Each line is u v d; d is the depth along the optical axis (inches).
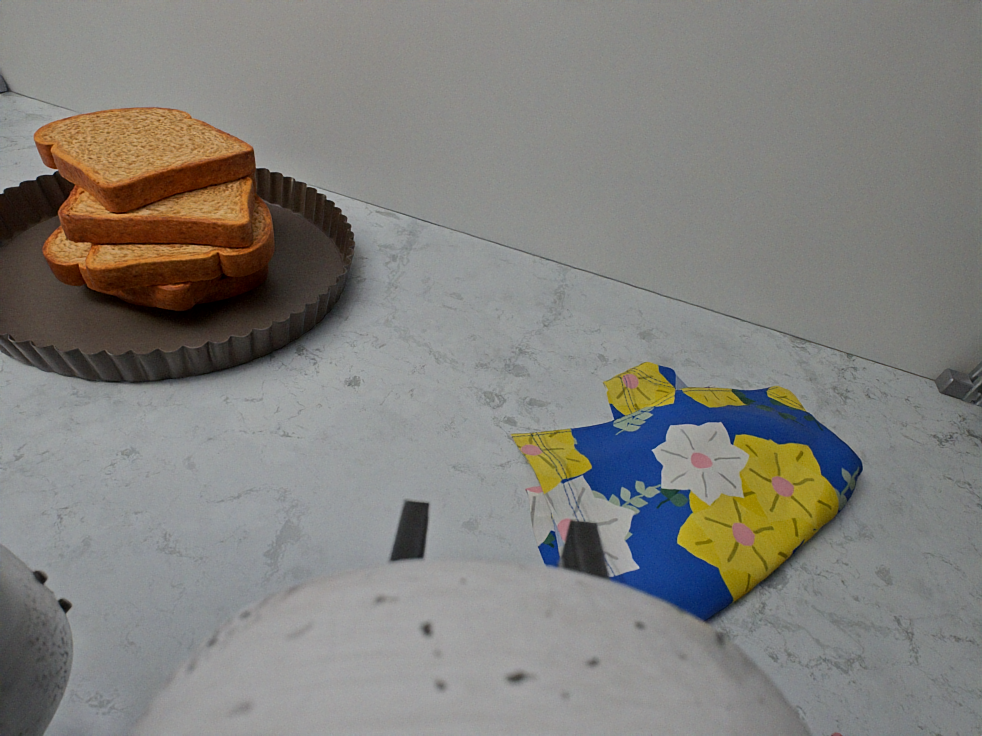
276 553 11.80
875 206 17.77
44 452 12.59
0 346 13.92
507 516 13.40
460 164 21.00
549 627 1.97
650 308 21.05
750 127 17.44
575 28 17.19
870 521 15.21
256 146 23.13
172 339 15.71
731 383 18.58
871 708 11.53
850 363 20.63
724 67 16.68
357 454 13.98
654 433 15.16
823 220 18.47
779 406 17.18
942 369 20.38
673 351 19.33
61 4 21.79
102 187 13.96
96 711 9.33
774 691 2.26
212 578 11.20
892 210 17.70
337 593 2.16
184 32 21.00
